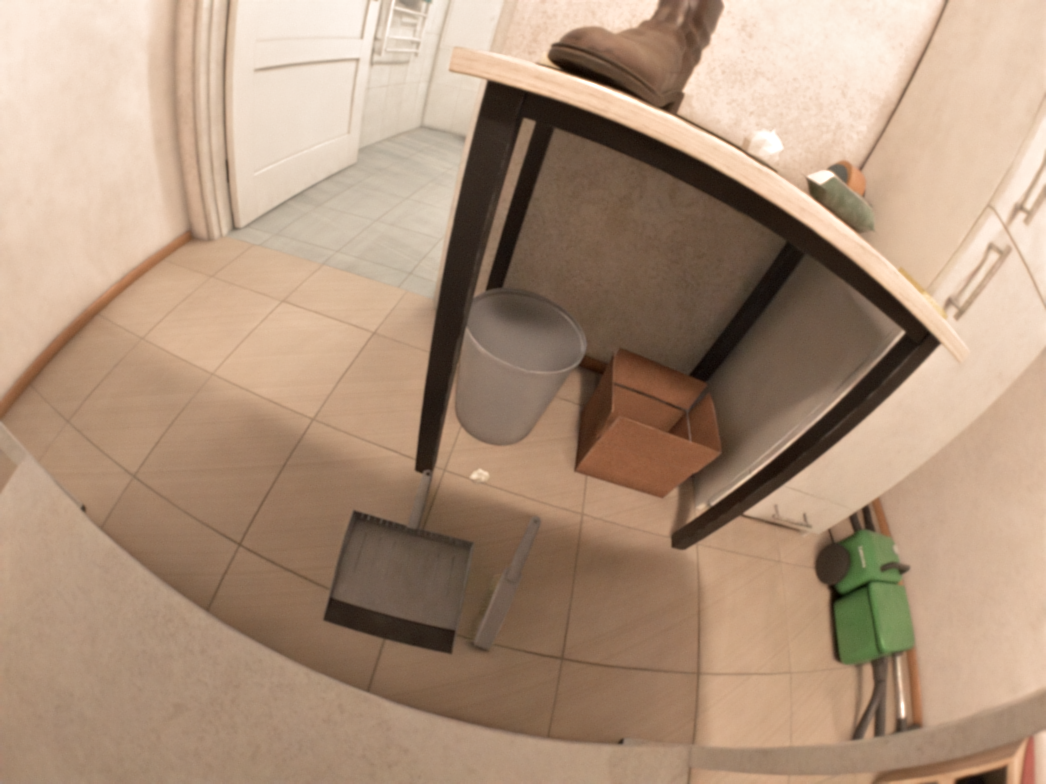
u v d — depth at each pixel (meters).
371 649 0.553
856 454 0.684
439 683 0.549
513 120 0.314
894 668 0.703
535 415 0.855
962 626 0.595
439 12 1.910
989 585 0.559
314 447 0.771
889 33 0.348
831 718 0.598
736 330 0.912
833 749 0.199
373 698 0.348
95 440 0.549
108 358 0.678
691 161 0.311
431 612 0.629
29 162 0.304
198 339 0.832
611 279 0.989
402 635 0.586
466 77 2.360
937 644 0.659
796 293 0.797
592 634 0.682
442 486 0.813
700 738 0.557
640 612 0.737
